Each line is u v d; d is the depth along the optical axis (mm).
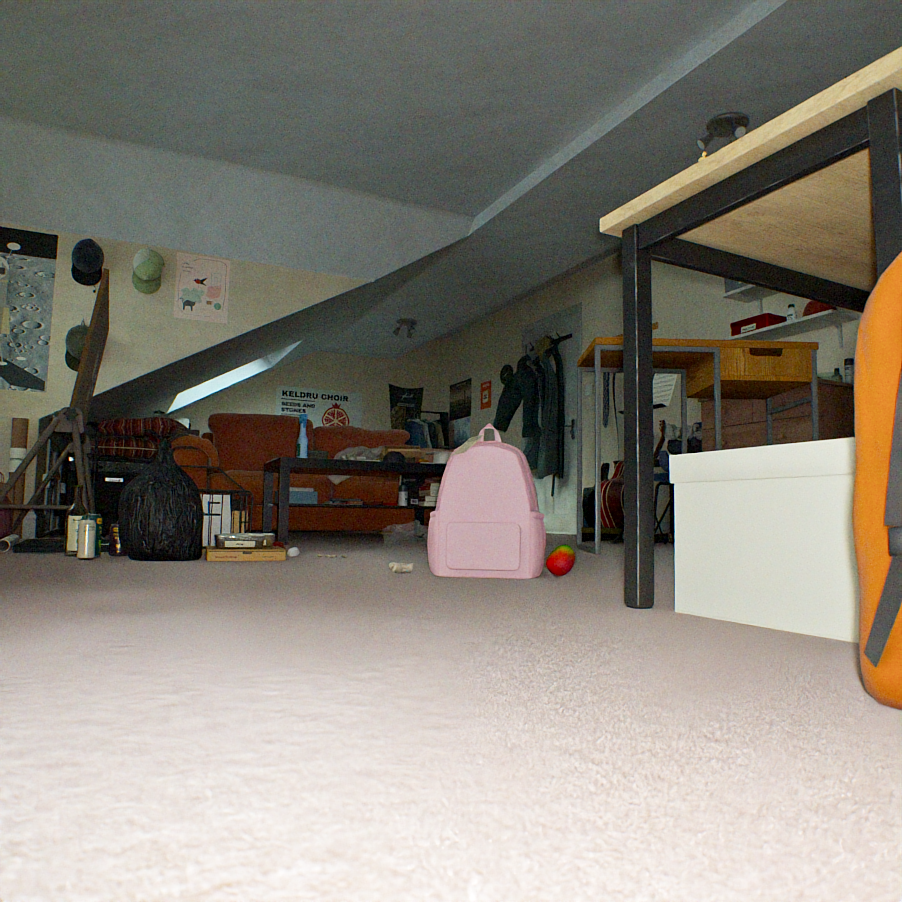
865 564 602
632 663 785
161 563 2149
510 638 937
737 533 1103
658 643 908
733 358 3135
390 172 3973
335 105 3307
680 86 2963
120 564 2070
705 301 4795
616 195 4021
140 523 2205
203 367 4874
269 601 1281
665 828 362
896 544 545
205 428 7374
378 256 4551
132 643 849
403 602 1310
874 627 574
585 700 624
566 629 1015
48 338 3751
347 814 377
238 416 5052
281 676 695
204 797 395
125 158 3680
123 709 565
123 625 982
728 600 1112
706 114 3169
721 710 592
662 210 1241
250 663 751
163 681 662
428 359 8629
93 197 3758
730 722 556
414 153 3756
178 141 3634
